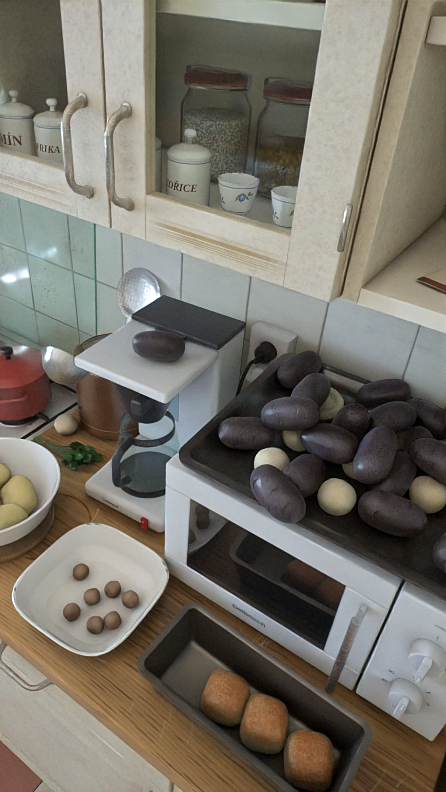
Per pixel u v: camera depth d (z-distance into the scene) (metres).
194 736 0.730
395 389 0.846
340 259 0.539
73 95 0.621
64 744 1.055
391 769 0.714
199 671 0.795
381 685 0.732
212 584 0.850
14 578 0.900
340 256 0.536
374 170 0.498
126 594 0.856
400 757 0.726
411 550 0.668
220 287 1.044
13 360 1.192
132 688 0.774
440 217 0.758
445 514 0.719
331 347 0.969
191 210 0.605
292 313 0.981
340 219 0.516
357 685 0.769
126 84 0.576
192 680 0.785
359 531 0.686
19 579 0.836
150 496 1.003
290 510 0.632
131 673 0.790
